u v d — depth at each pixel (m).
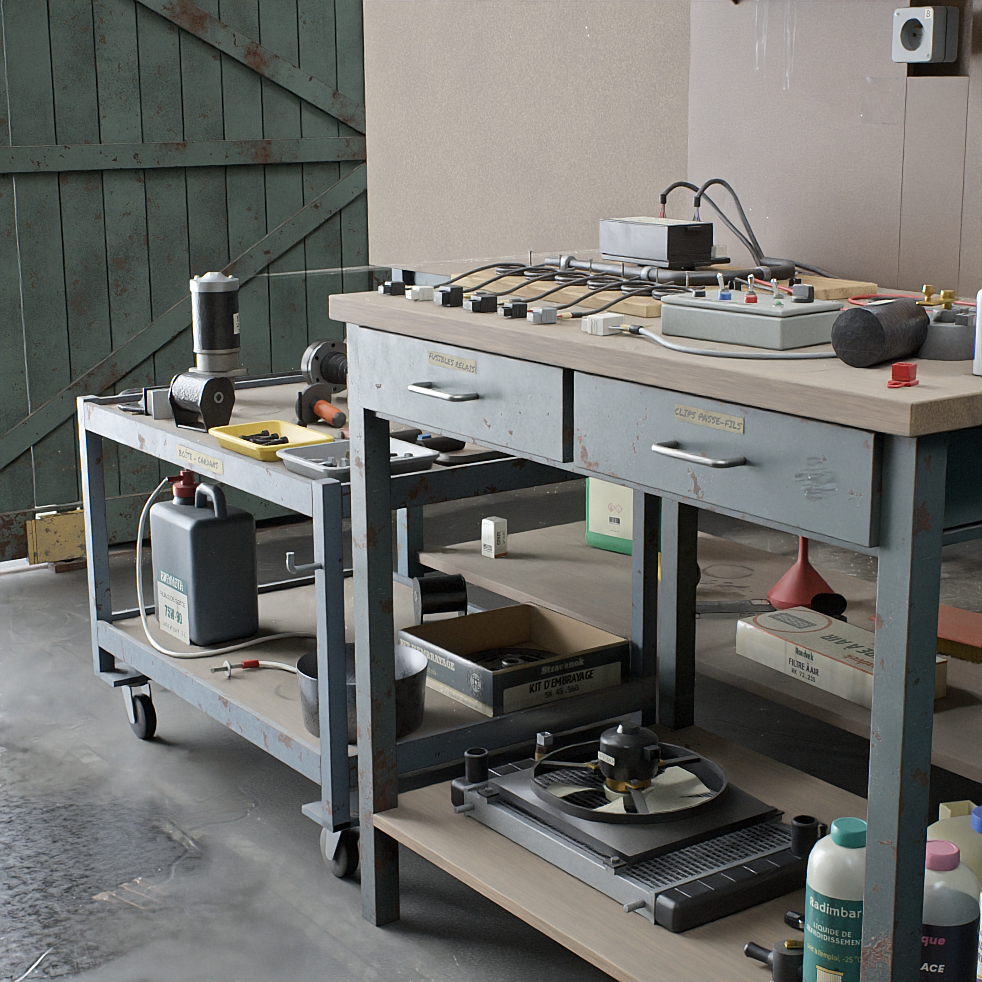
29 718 3.293
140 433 2.882
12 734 3.212
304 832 2.783
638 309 2.057
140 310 4.352
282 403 3.109
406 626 3.148
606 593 3.280
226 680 2.871
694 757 2.395
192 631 3.034
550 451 1.963
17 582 4.193
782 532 4.599
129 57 4.218
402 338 2.184
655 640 2.810
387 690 2.405
